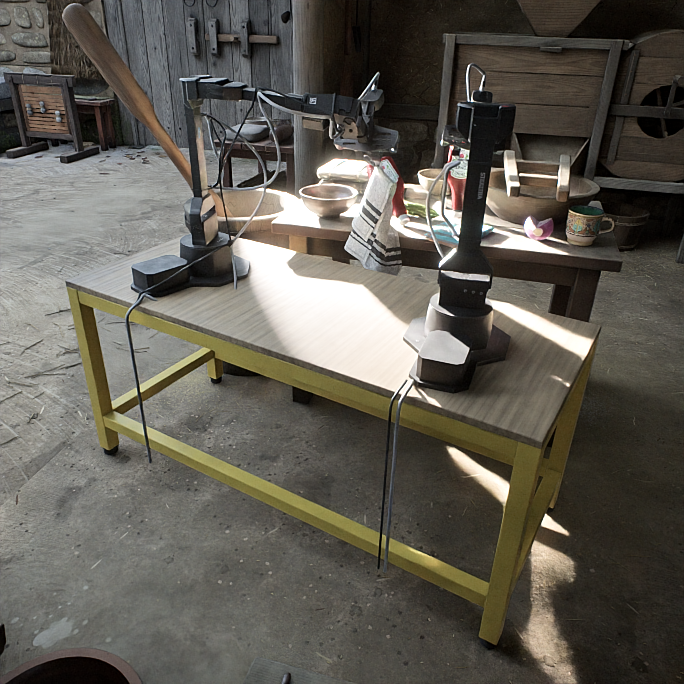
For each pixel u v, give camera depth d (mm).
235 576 1342
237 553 1399
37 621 1233
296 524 1482
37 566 1353
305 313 1321
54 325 2367
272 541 1433
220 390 1992
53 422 1820
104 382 1592
